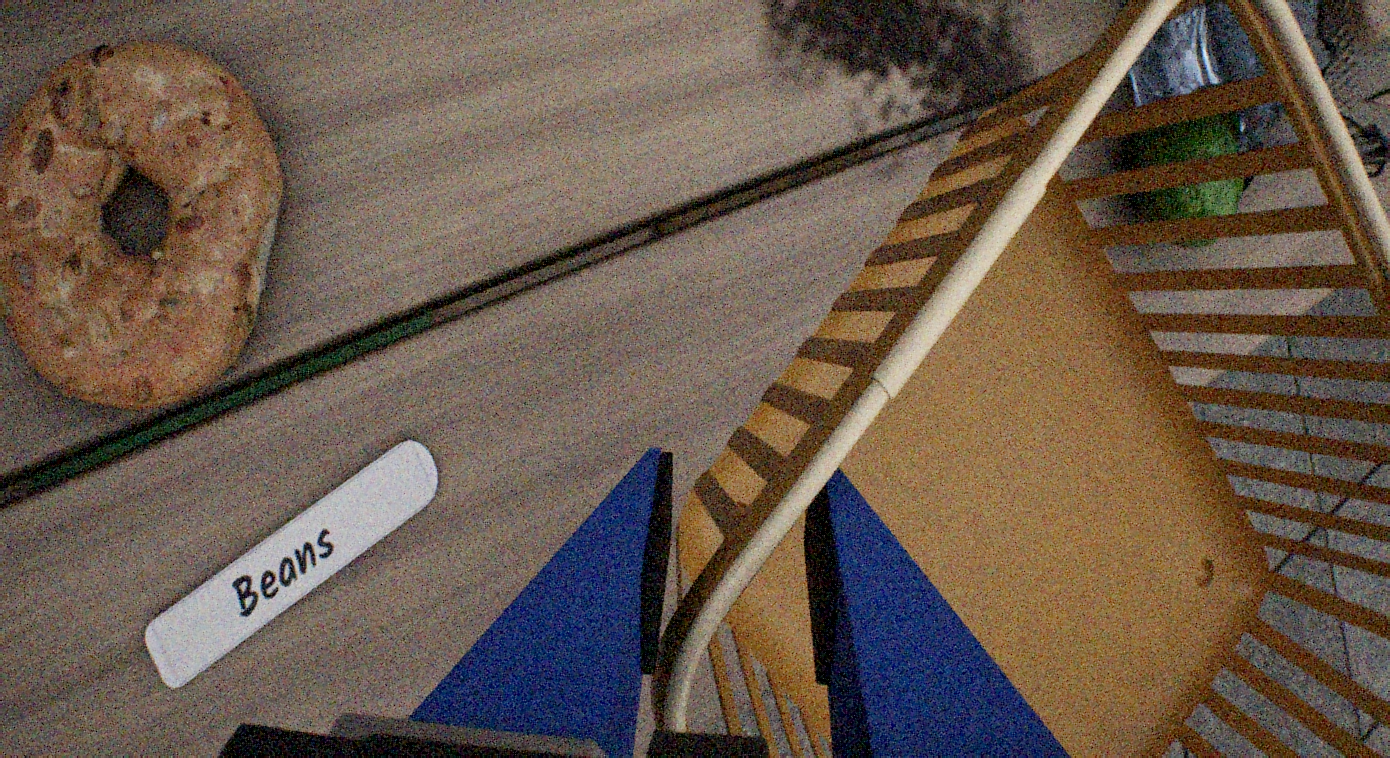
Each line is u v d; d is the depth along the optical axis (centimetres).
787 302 35.6
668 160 34.0
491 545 30.4
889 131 38.5
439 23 30.9
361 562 28.6
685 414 33.5
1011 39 41.6
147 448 26.3
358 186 29.4
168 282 24.5
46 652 24.6
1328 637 185.0
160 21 27.1
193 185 25.2
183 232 24.9
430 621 29.4
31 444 24.8
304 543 27.7
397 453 29.1
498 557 30.4
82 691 24.9
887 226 37.8
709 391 34.0
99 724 25.0
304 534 27.7
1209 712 166.6
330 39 29.4
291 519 27.8
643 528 12.7
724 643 33.5
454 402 30.2
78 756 24.7
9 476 24.7
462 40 31.2
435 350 30.1
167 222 25.8
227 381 27.5
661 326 33.4
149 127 24.8
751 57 35.8
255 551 27.1
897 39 38.7
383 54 30.1
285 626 27.5
